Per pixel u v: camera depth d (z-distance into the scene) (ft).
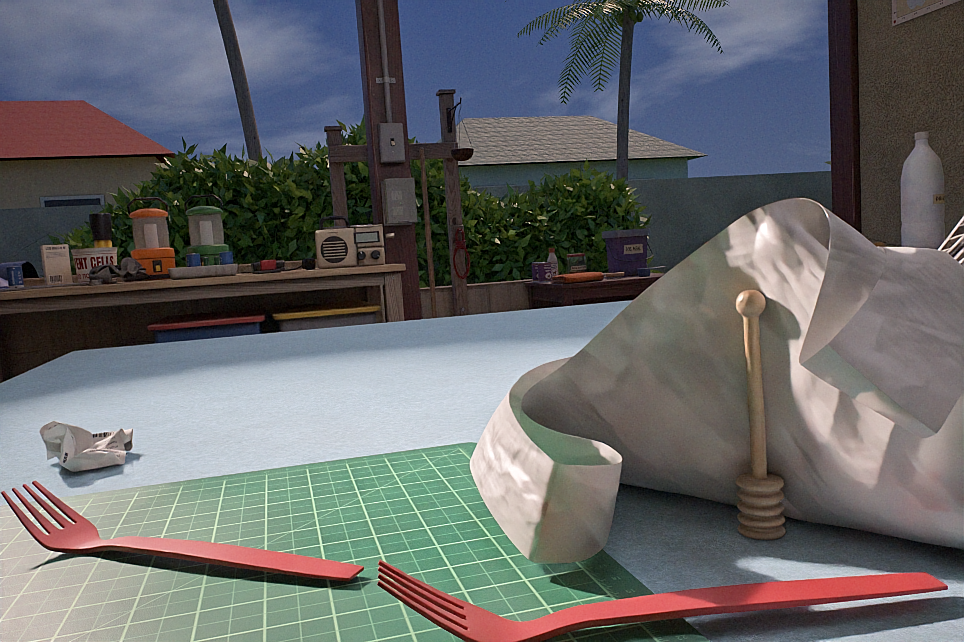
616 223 36.032
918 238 6.670
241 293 6.443
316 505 1.396
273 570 1.080
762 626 0.882
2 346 7.193
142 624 0.974
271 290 6.506
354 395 2.539
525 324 4.470
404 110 8.175
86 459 1.763
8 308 5.985
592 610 0.881
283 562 1.097
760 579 1.000
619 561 1.085
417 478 1.520
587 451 1.184
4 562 1.224
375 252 6.768
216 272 6.473
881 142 9.377
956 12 8.263
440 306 14.258
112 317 7.526
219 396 2.704
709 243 1.163
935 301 1.020
